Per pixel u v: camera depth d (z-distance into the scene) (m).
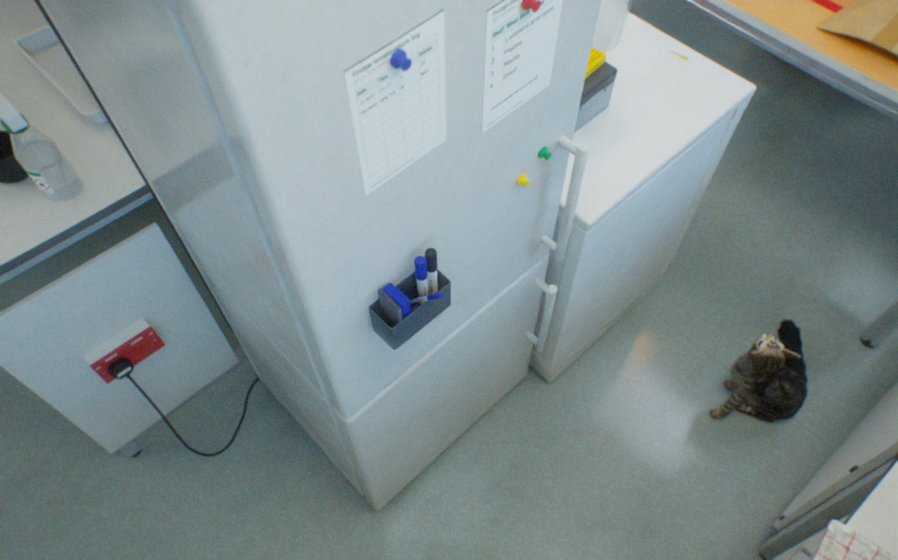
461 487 2.056
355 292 1.113
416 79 0.885
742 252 2.477
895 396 1.897
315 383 1.414
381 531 1.995
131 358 1.717
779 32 1.870
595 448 2.113
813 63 1.862
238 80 0.697
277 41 0.701
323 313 1.085
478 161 1.125
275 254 0.978
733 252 2.478
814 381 2.225
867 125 2.771
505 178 1.230
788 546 1.812
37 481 2.089
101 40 0.959
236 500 2.046
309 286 1.010
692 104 1.687
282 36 0.701
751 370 1.967
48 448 2.138
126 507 2.044
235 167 0.859
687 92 1.708
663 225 1.943
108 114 1.276
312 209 0.903
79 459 2.119
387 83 0.851
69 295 1.522
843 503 1.540
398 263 1.152
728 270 2.439
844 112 2.809
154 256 1.613
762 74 2.928
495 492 2.048
